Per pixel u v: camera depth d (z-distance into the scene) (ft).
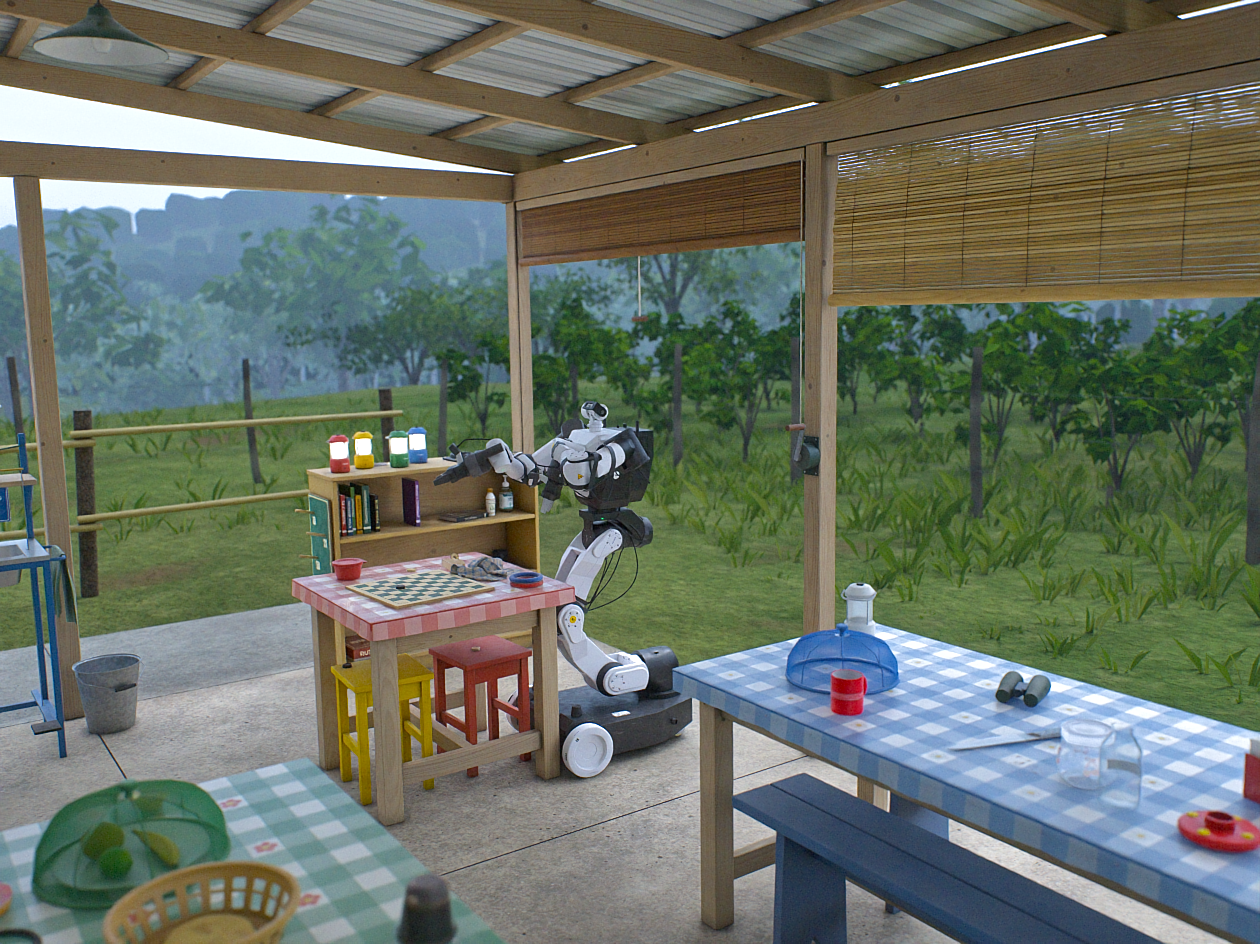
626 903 10.915
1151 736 8.513
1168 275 10.095
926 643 10.977
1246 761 7.393
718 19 12.285
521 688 14.303
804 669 9.697
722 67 12.468
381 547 18.718
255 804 7.576
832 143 13.240
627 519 14.619
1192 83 9.712
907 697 9.453
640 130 16.457
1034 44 11.993
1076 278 10.847
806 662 9.712
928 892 8.246
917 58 13.291
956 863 8.671
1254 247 9.464
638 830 12.455
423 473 19.020
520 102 15.284
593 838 12.282
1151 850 6.731
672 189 15.933
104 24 8.762
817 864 9.800
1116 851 6.733
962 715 9.014
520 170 19.628
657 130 16.631
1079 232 10.777
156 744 15.249
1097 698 9.357
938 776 7.843
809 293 13.737
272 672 18.283
